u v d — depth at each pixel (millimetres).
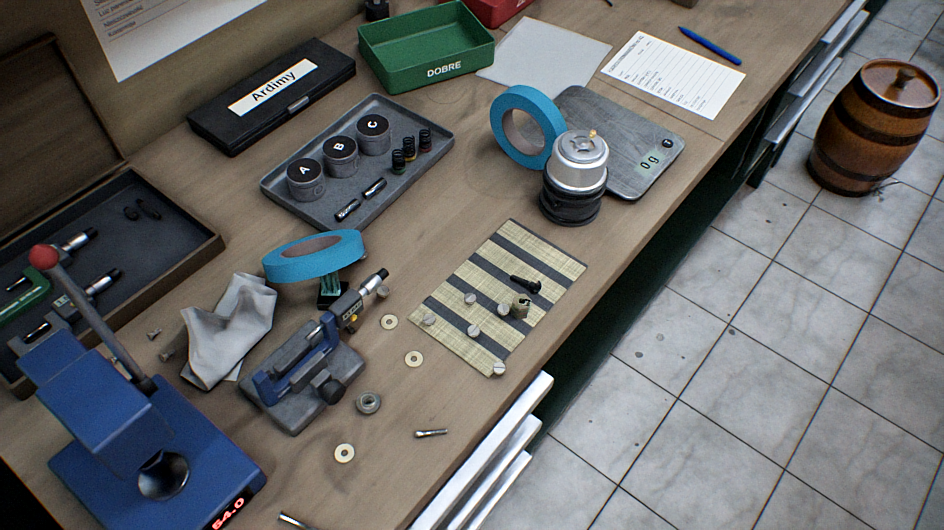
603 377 1862
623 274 1847
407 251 961
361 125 1047
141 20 951
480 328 887
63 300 865
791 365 1903
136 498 708
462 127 1116
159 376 792
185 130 1092
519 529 1616
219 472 727
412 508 752
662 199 1035
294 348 807
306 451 785
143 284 907
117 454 598
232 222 982
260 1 1095
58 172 937
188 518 698
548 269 947
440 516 814
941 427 1806
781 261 2120
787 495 1685
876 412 1826
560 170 931
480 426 810
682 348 1924
